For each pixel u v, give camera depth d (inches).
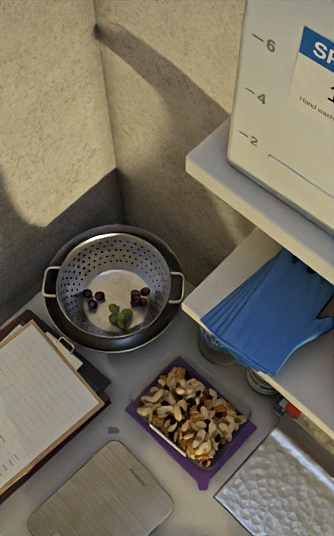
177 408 46.07
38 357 48.55
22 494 46.10
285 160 19.79
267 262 35.17
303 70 16.43
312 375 32.41
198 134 39.91
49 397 47.22
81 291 51.19
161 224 54.74
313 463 46.74
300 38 15.75
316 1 14.60
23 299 55.66
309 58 15.99
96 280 51.95
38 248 51.97
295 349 32.15
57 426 46.31
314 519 45.22
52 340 49.29
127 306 51.01
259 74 17.76
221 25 31.18
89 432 48.02
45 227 50.68
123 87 42.74
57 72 39.76
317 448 46.04
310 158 18.86
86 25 39.02
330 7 14.45
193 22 32.59
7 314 55.17
